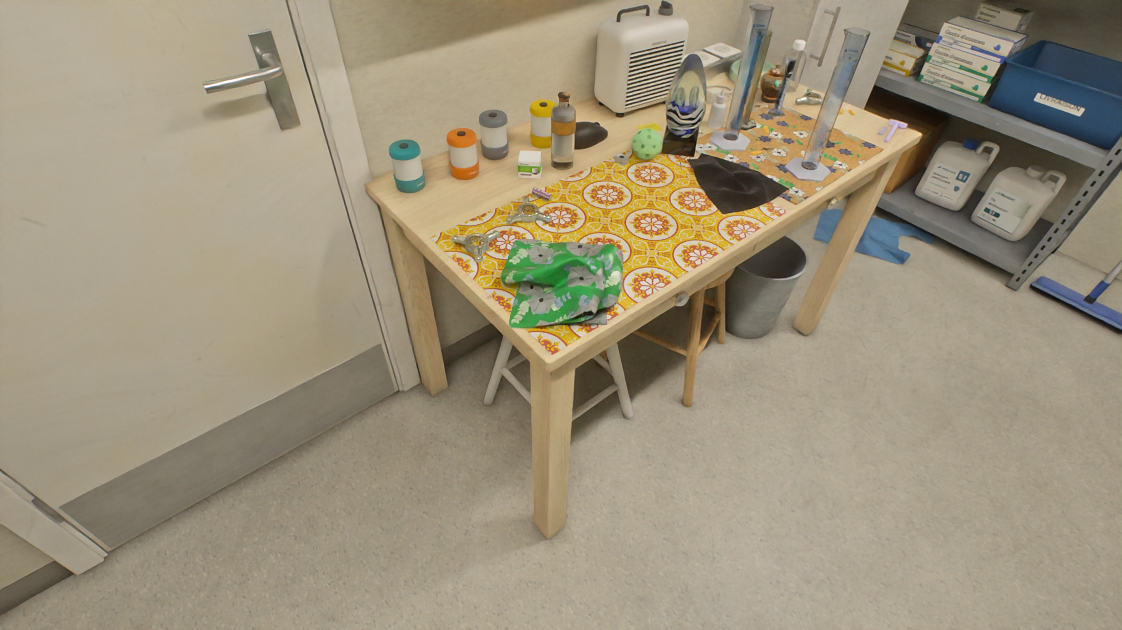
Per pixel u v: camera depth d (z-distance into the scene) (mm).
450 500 1575
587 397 1824
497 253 1145
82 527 1366
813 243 2389
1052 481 1645
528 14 1351
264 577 1426
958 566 1473
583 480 1623
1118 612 1402
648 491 1603
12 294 1007
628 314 1034
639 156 1379
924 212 2384
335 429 1726
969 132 2443
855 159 1412
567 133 1294
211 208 1140
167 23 932
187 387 1333
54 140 924
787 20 1737
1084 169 2200
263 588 1408
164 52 951
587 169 1366
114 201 1026
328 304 1456
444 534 1509
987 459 1691
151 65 949
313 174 1235
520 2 1320
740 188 1306
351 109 1194
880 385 1876
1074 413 1811
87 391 1189
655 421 1765
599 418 1769
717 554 1484
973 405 1827
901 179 2464
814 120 1549
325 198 1285
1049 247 2053
